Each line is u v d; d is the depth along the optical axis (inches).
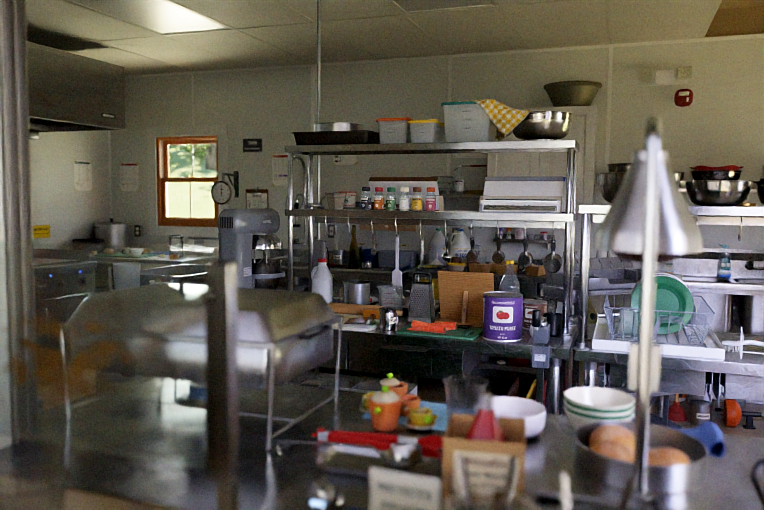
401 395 63.62
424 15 166.78
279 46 202.62
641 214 45.35
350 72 223.05
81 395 73.29
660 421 153.61
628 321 116.70
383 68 219.07
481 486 44.84
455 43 196.54
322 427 56.20
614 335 101.28
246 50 208.58
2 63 52.37
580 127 187.71
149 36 191.46
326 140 121.31
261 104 235.14
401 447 51.50
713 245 189.74
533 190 113.18
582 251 97.61
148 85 250.61
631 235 45.20
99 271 254.03
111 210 260.38
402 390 65.60
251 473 49.59
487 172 197.30
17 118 53.62
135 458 52.21
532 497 46.04
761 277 184.48
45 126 222.77
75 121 194.13
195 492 46.05
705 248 190.35
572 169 107.68
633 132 194.76
